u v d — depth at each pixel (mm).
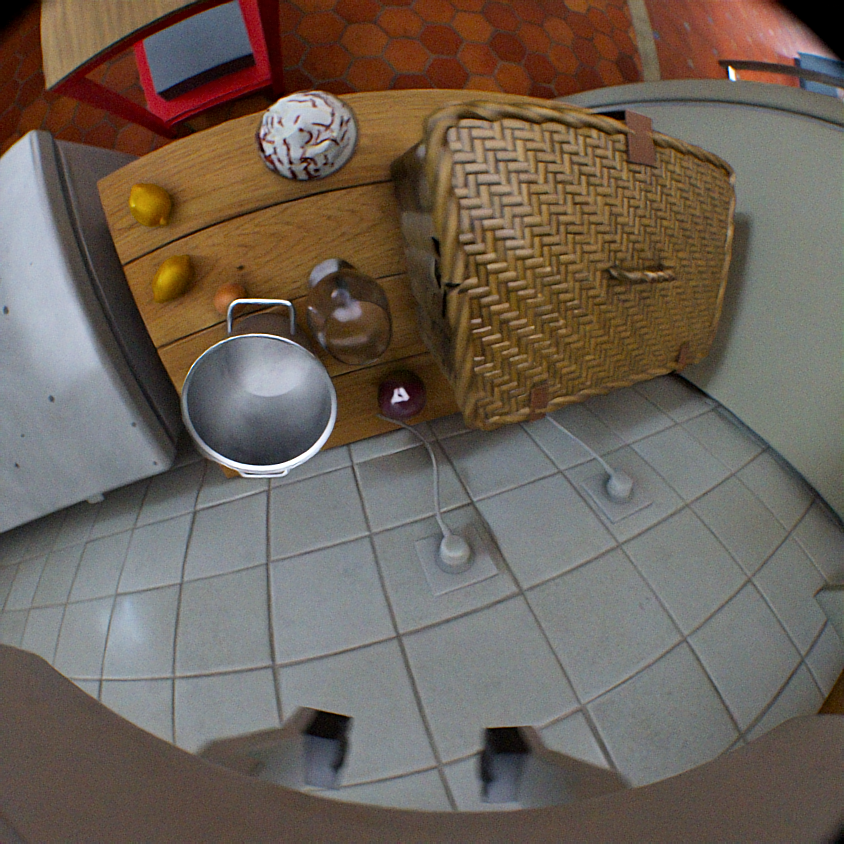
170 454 489
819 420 294
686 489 428
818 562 255
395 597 392
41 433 359
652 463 481
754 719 167
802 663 177
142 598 412
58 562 473
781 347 343
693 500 413
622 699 251
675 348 390
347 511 505
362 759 252
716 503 395
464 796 213
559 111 183
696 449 483
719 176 226
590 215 252
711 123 252
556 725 251
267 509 530
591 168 220
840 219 128
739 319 417
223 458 383
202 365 344
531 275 281
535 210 242
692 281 324
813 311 254
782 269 285
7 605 378
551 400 384
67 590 421
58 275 255
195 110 543
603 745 222
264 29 284
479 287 278
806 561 268
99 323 335
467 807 204
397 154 344
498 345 320
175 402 544
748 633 245
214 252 362
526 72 728
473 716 275
